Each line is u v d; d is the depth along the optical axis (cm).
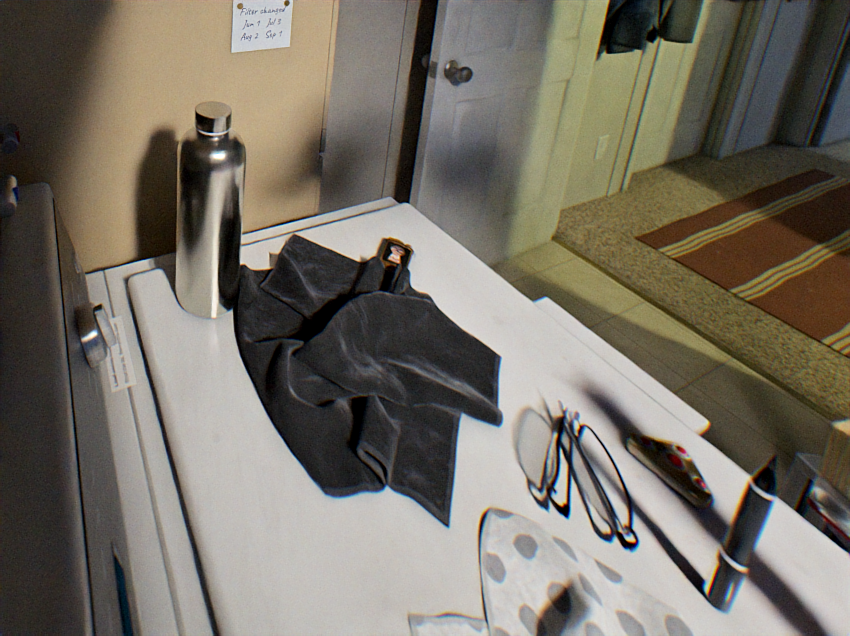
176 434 43.8
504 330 55.2
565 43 170.3
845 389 140.4
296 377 47.7
